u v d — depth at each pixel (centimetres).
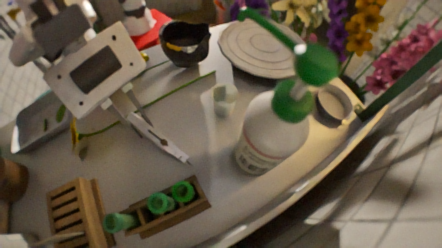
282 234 19.2
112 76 21.1
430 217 5.1
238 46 38.3
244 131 17.9
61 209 19.0
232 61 35.3
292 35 42.4
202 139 30.5
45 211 21.2
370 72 68.9
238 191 26.2
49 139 28.6
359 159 25.6
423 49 26.8
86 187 22.7
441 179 6.2
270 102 15.2
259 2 54.4
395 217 7.5
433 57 15.3
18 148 25.0
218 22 109.7
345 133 31.9
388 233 6.8
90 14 16.4
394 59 36.2
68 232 17.5
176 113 33.0
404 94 38.6
